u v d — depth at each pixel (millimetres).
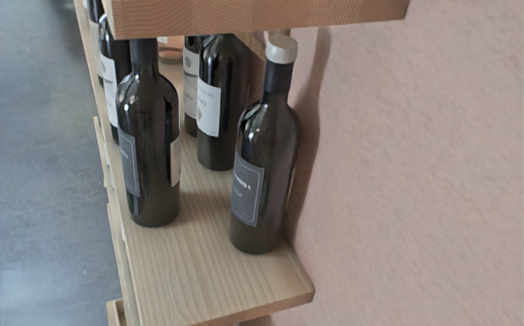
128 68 689
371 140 439
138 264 617
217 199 720
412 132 382
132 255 627
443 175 357
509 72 290
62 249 2722
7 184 3062
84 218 2908
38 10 4935
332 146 511
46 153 3316
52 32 4621
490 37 299
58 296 2499
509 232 309
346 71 461
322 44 497
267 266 634
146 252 633
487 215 324
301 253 641
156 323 558
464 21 316
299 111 576
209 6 309
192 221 681
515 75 287
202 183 743
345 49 457
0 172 3136
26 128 3498
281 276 625
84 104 3794
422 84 363
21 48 4337
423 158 375
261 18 328
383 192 434
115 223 1176
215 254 641
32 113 3639
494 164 311
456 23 323
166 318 564
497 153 308
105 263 2677
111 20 297
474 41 311
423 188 381
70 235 2801
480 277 339
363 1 348
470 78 319
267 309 601
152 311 569
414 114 377
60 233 2806
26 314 2410
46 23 4744
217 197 723
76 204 2988
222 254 642
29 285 2533
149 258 626
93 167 3256
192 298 587
